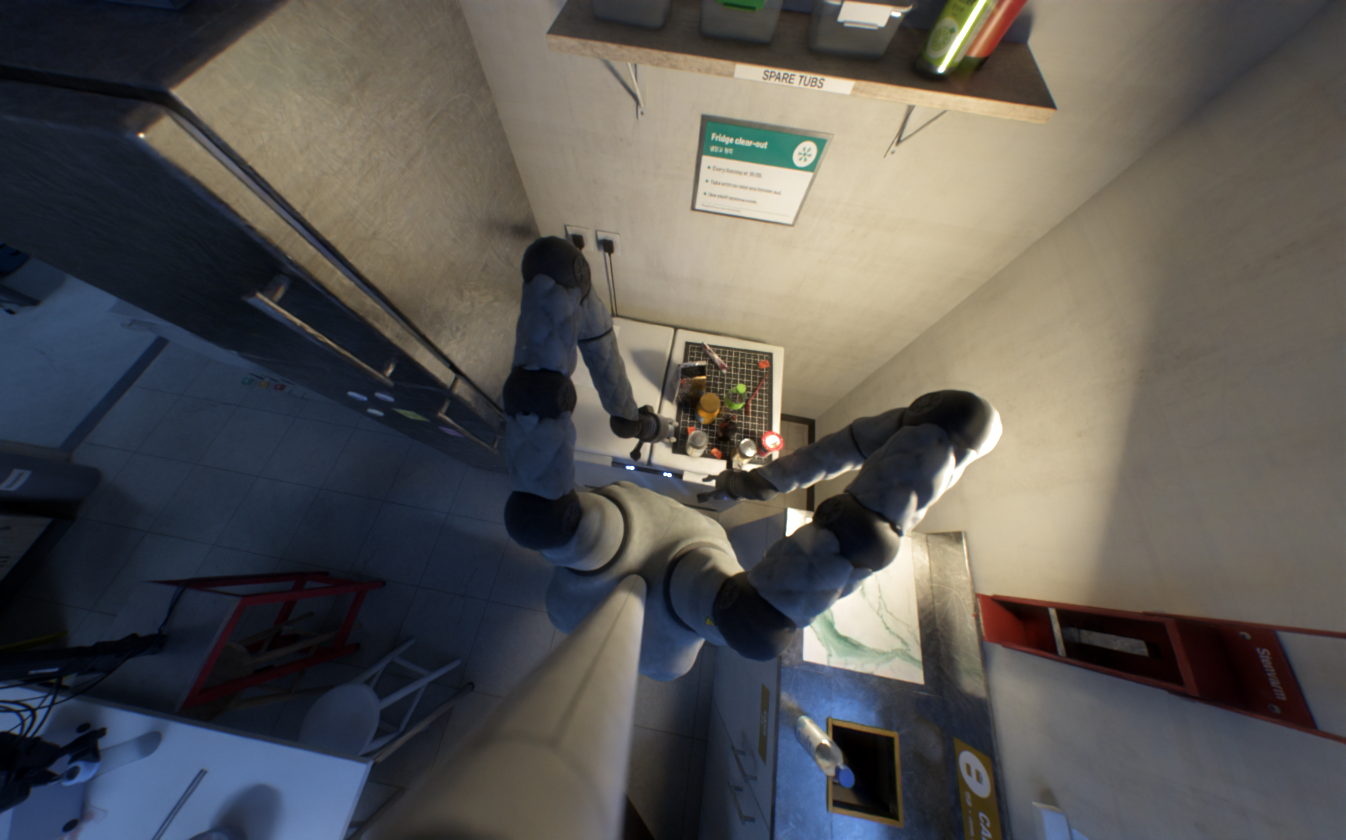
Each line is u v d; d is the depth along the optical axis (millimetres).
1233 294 547
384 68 516
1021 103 517
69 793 866
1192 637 494
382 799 1442
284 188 423
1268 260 519
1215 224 581
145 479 1889
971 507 938
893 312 1199
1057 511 734
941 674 920
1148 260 659
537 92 787
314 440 2008
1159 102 627
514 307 1011
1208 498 535
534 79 765
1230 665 483
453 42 630
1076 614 630
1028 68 558
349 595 1718
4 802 685
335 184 479
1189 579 539
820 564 402
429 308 689
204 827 869
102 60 330
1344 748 402
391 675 1603
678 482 1346
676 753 1537
